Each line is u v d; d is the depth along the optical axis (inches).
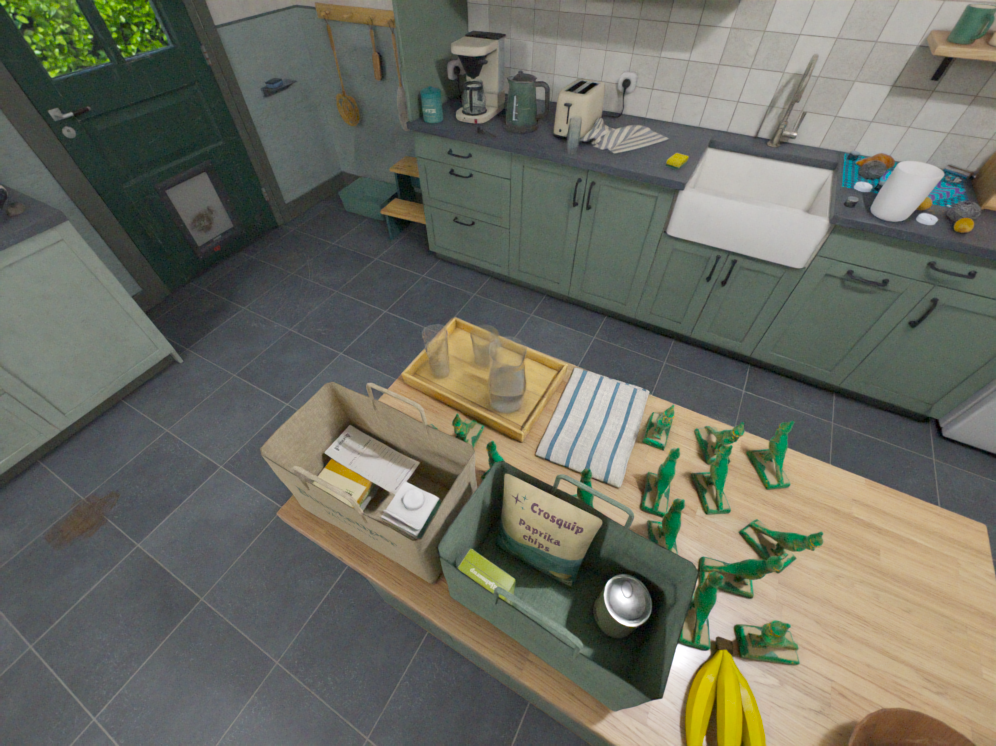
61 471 77.88
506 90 98.74
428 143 91.84
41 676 57.89
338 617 61.83
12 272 65.57
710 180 84.96
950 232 59.69
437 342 47.75
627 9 78.26
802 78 70.84
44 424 76.00
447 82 94.58
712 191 85.95
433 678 56.97
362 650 59.16
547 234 92.55
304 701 55.64
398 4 75.59
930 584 31.99
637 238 82.87
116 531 70.55
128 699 56.10
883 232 61.59
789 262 71.07
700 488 36.54
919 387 75.17
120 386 84.71
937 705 27.43
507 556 33.72
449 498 27.86
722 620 30.72
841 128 74.54
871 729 25.19
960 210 60.03
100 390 81.99
